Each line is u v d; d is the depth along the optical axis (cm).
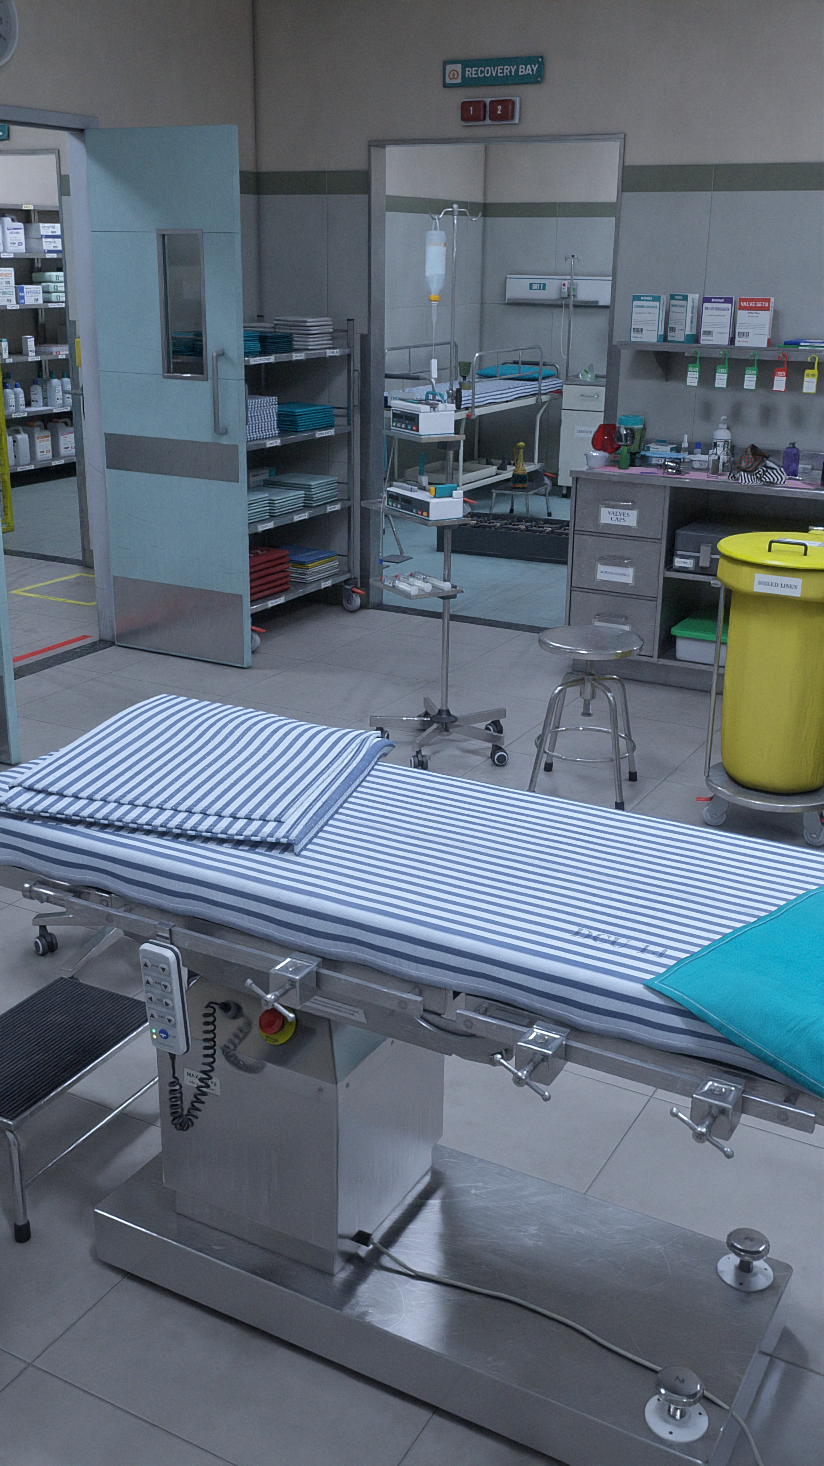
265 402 603.5
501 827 214.7
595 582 571.8
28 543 830.2
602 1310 217.1
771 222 548.7
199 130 525.2
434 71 597.9
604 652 428.2
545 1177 267.6
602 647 432.0
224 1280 226.9
